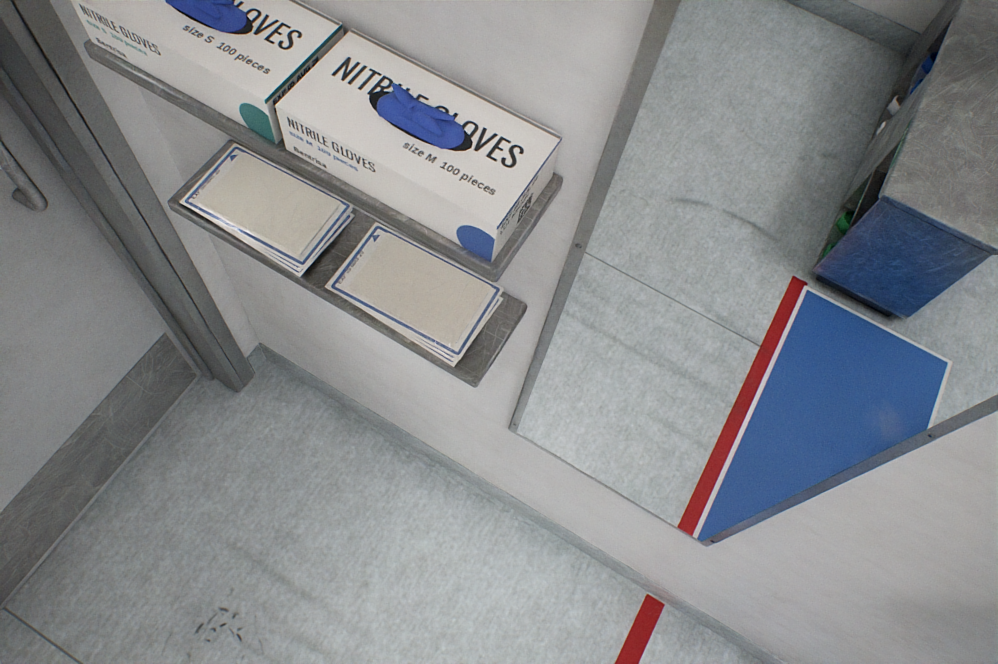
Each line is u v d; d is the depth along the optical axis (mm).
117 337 1542
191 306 1527
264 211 992
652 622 1789
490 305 965
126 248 1376
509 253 693
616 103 626
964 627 1064
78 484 1690
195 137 1128
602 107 638
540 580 1810
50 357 1388
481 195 643
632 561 1700
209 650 1680
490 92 698
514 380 1221
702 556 1419
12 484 1479
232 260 1505
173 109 1091
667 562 1566
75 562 1737
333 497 1855
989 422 694
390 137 662
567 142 697
